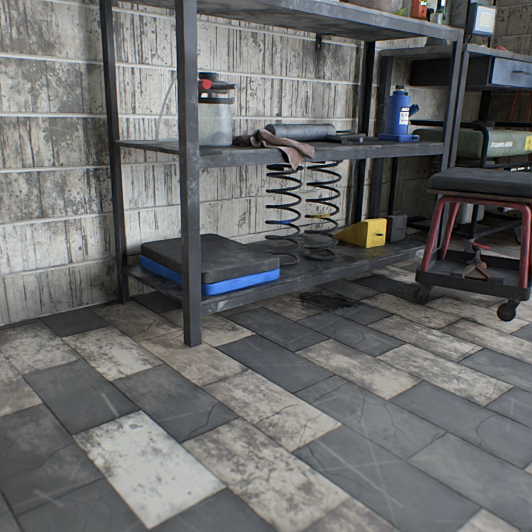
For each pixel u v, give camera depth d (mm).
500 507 849
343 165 2245
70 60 1418
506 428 1063
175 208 1750
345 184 2284
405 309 1686
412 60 2358
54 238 1509
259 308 1657
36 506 821
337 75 2090
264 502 844
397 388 1203
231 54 1745
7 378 1196
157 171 1672
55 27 1374
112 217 1611
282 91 1926
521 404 1153
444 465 946
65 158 1474
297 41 1914
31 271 1490
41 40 1360
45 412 1070
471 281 1598
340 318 1597
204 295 1406
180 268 1447
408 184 2595
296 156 1444
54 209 1489
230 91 1778
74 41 1413
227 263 1453
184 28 1139
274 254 1678
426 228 2324
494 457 972
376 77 2245
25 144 1397
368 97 2173
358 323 1564
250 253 1559
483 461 960
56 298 1558
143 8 1513
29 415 1058
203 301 1367
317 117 2075
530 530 804
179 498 847
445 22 2467
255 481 891
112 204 1600
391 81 2316
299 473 913
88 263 1596
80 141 1490
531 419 1097
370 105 2174
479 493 879
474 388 1214
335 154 1553
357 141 1725
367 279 1974
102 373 1230
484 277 1703
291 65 1923
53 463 920
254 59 1810
